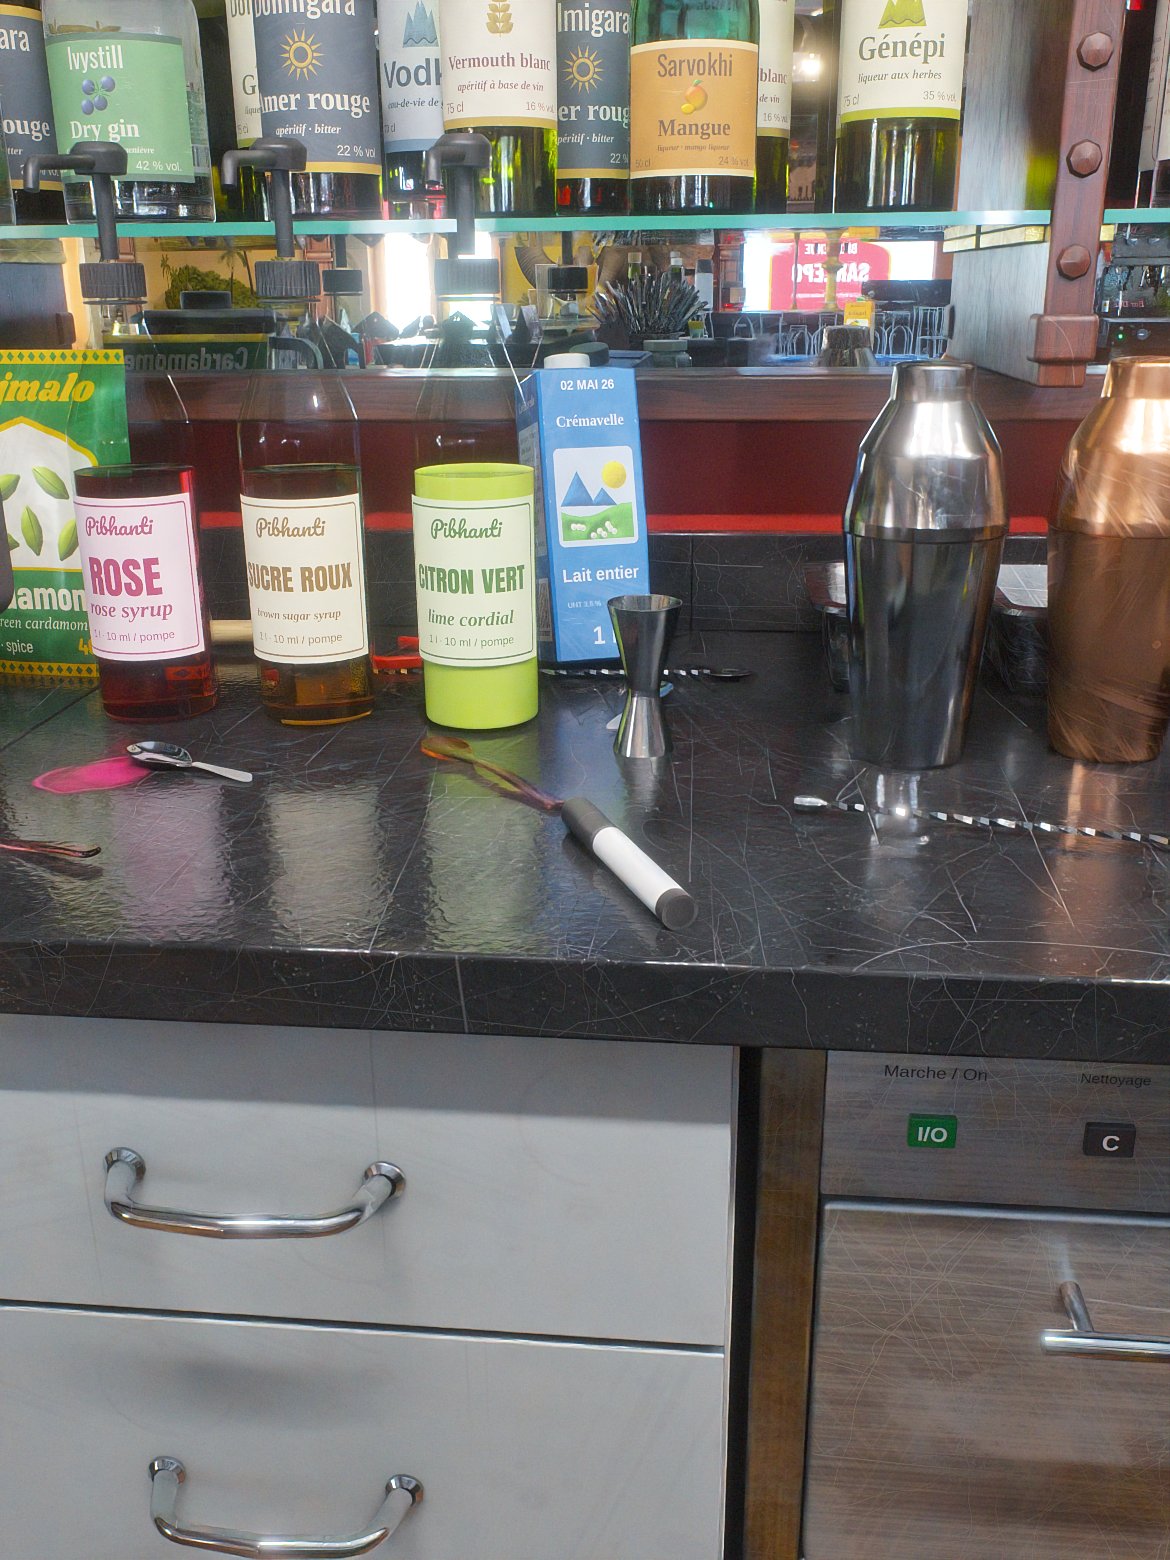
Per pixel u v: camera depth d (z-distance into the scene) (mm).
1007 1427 700
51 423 986
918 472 752
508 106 880
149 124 897
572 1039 627
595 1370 688
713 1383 683
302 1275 687
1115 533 769
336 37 881
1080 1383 686
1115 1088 635
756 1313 697
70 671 1034
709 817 749
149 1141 670
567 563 985
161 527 874
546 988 600
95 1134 672
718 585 1136
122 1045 653
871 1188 666
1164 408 760
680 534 1126
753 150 894
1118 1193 653
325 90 888
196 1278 695
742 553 1126
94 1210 687
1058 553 803
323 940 613
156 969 617
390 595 1168
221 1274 692
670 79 862
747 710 935
